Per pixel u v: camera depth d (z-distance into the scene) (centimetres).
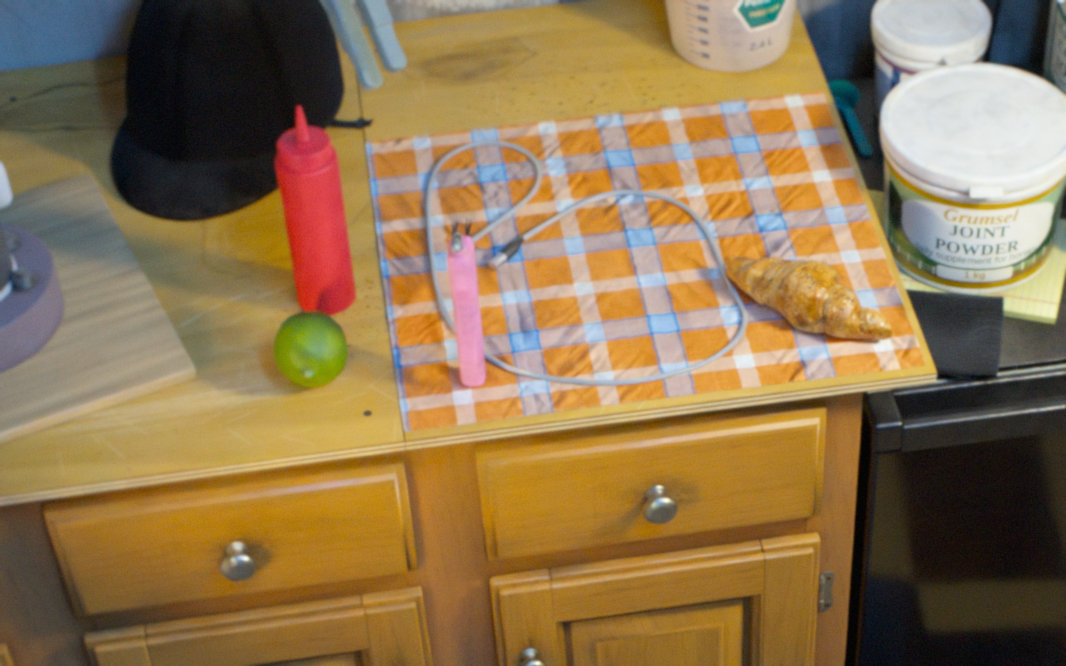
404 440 191.0
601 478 196.0
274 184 208.7
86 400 189.1
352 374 193.0
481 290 200.1
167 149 207.2
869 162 227.0
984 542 216.3
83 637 201.9
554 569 205.9
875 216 207.0
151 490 189.6
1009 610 224.8
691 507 200.9
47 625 199.8
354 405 190.4
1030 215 205.7
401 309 198.3
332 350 188.2
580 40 226.1
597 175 211.0
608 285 200.4
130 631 201.1
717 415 195.3
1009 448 207.0
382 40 176.5
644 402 190.4
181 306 199.1
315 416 189.5
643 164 212.1
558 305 198.6
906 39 221.8
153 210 207.3
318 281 194.7
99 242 203.1
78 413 188.9
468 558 203.4
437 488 196.1
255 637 203.2
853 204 208.0
